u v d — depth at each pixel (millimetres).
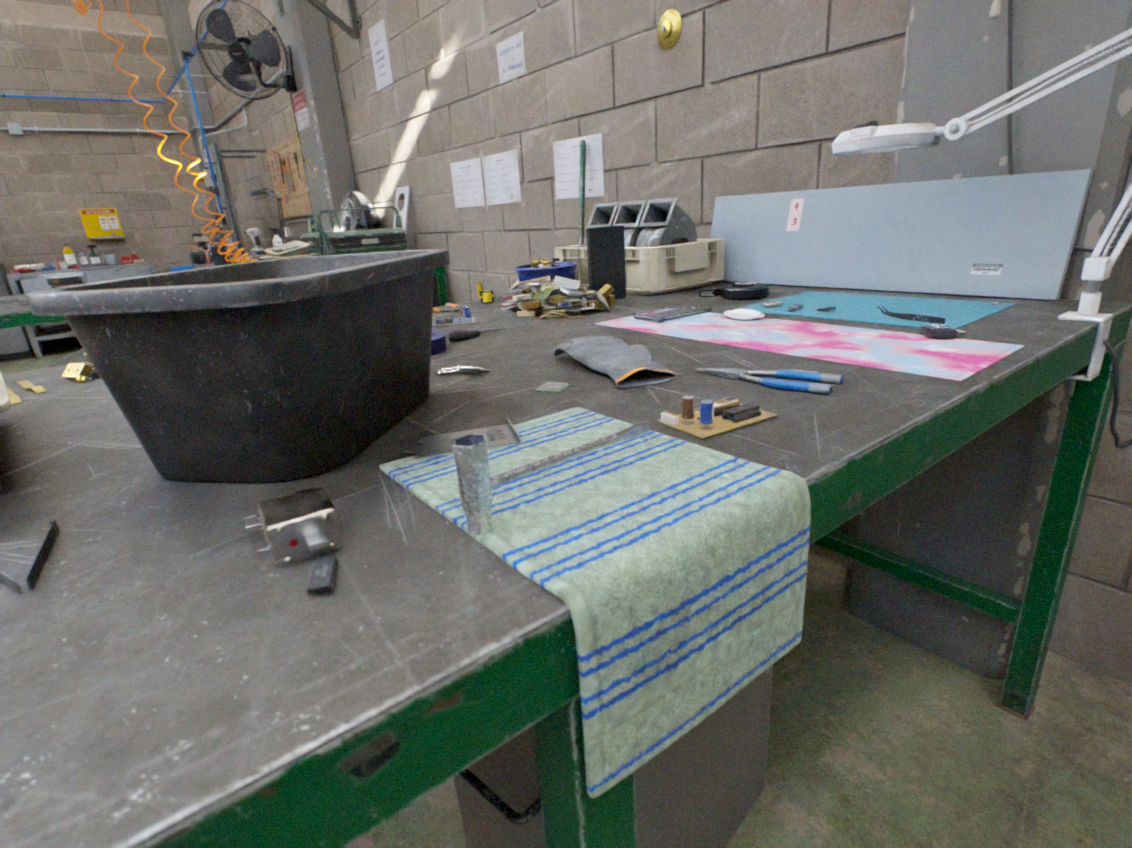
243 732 269
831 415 604
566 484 482
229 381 485
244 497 509
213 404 498
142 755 261
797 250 1462
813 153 1625
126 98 6697
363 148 3909
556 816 421
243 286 433
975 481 1321
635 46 1999
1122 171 1047
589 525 417
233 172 6844
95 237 6747
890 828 1096
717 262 1581
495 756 781
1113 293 1203
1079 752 1216
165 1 6429
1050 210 1079
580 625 336
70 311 457
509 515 439
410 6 3019
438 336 1016
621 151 2166
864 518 1553
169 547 435
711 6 1756
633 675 369
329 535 412
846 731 1299
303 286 454
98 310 453
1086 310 927
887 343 868
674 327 1084
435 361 952
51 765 259
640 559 371
